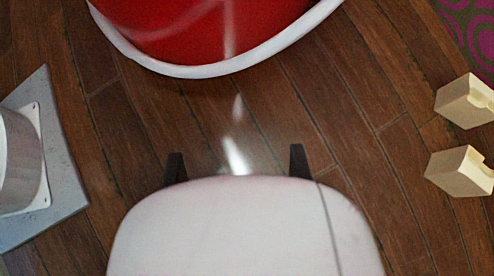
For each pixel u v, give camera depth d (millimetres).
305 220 61
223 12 172
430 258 290
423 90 325
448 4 315
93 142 299
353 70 325
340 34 332
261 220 59
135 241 61
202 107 310
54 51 316
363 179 304
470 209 301
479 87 253
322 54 327
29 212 268
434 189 305
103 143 299
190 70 209
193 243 55
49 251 272
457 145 315
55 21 324
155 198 71
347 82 322
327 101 317
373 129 314
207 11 167
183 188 70
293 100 316
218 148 304
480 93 254
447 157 272
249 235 56
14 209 243
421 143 314
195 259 52
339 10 338
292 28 159
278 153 305
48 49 317
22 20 324
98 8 180
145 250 57
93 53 317
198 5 158
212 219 60
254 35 226
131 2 150
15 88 305
